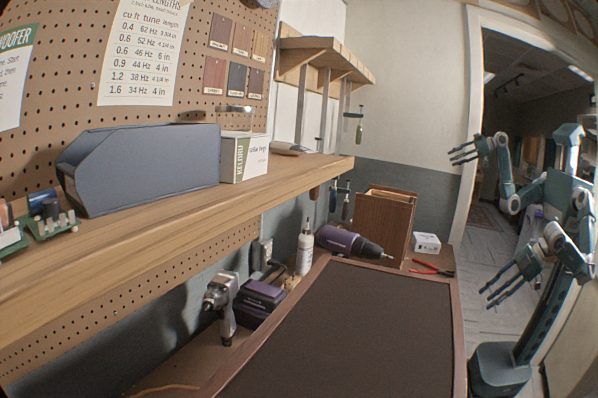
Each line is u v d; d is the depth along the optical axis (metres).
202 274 0.703
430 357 0.291
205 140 0.316
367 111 1.446
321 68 1.088
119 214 0.224
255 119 0.756
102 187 0.209
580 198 0.684
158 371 0.497
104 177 0.209
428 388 0.240
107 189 0.214
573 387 0.528
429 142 1.356
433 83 1.274
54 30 0.190
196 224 0.237
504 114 5.700
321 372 0.274
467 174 1.296
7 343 0.053
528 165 4.712
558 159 3.189
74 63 0.257
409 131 1.385
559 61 1.835
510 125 5.692
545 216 1.020
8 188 0.192
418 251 1.276
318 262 0.529
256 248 0.912
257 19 0.643
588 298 0.868
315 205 1.432
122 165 0.225
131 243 0.172
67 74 0.252
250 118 0.733
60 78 0.242
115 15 0.288
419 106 1.334
